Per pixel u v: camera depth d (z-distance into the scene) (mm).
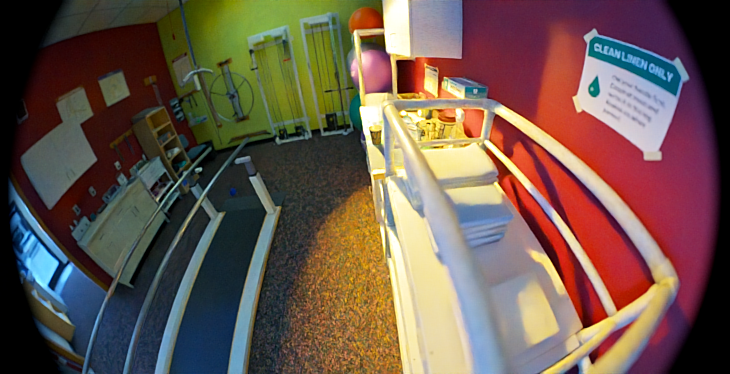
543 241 563
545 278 436
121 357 579
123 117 1561
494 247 565
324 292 1430
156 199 2015
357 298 1377
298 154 3184
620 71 174
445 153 779
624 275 207
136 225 1540
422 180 348
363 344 1104
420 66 1635
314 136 3670
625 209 202
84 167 852
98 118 1092
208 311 1213
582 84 309
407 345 662
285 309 1320
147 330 939
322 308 1327
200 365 836
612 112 237
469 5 686
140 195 1666
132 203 1517
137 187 1622
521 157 667
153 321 1034
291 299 1387
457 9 757
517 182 712
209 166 3353
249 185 2653
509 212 508
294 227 1982
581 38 249
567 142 423
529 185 566
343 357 1038
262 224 1993
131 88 1610
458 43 887
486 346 138
